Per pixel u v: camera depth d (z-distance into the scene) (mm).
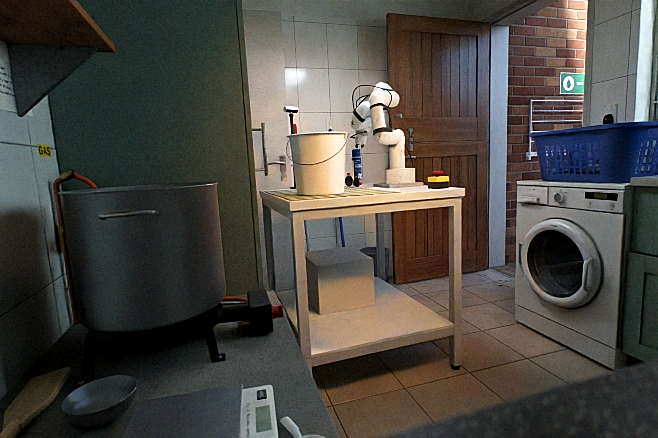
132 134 1050
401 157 1946
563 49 3377
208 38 1078
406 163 2924
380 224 2425
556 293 1906
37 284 846
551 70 3365
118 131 1039
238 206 1159
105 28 1001
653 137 1626
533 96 3347
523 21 3219
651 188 1508
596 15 2183
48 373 722
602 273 1695
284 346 821
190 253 744
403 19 2768
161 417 562
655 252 1514
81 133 1014
